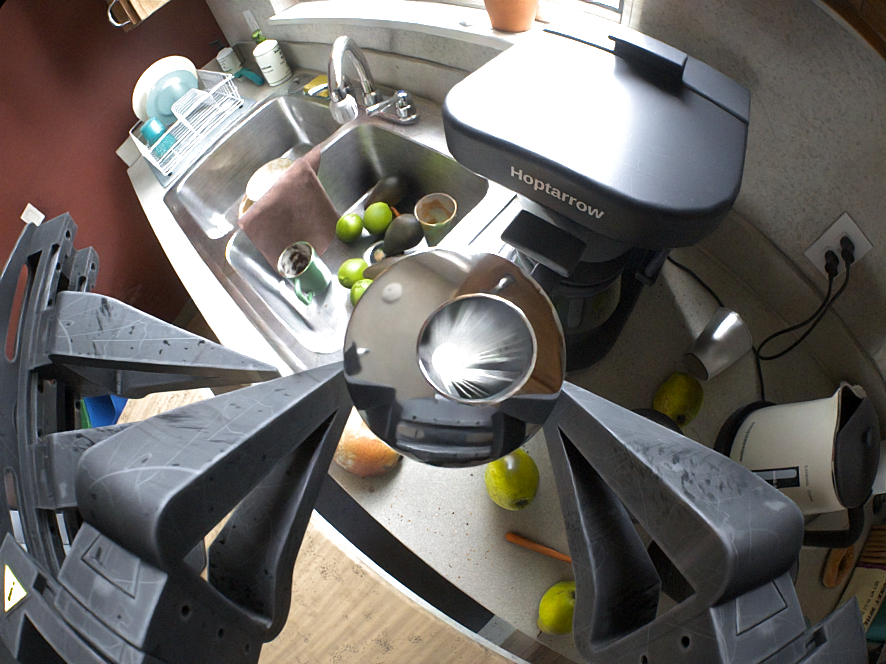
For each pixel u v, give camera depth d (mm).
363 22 506
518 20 380
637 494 51
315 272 673
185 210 649
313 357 491
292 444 63
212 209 822
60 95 408
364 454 389
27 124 332
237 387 1490
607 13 360
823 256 292
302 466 74
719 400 408
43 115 386
